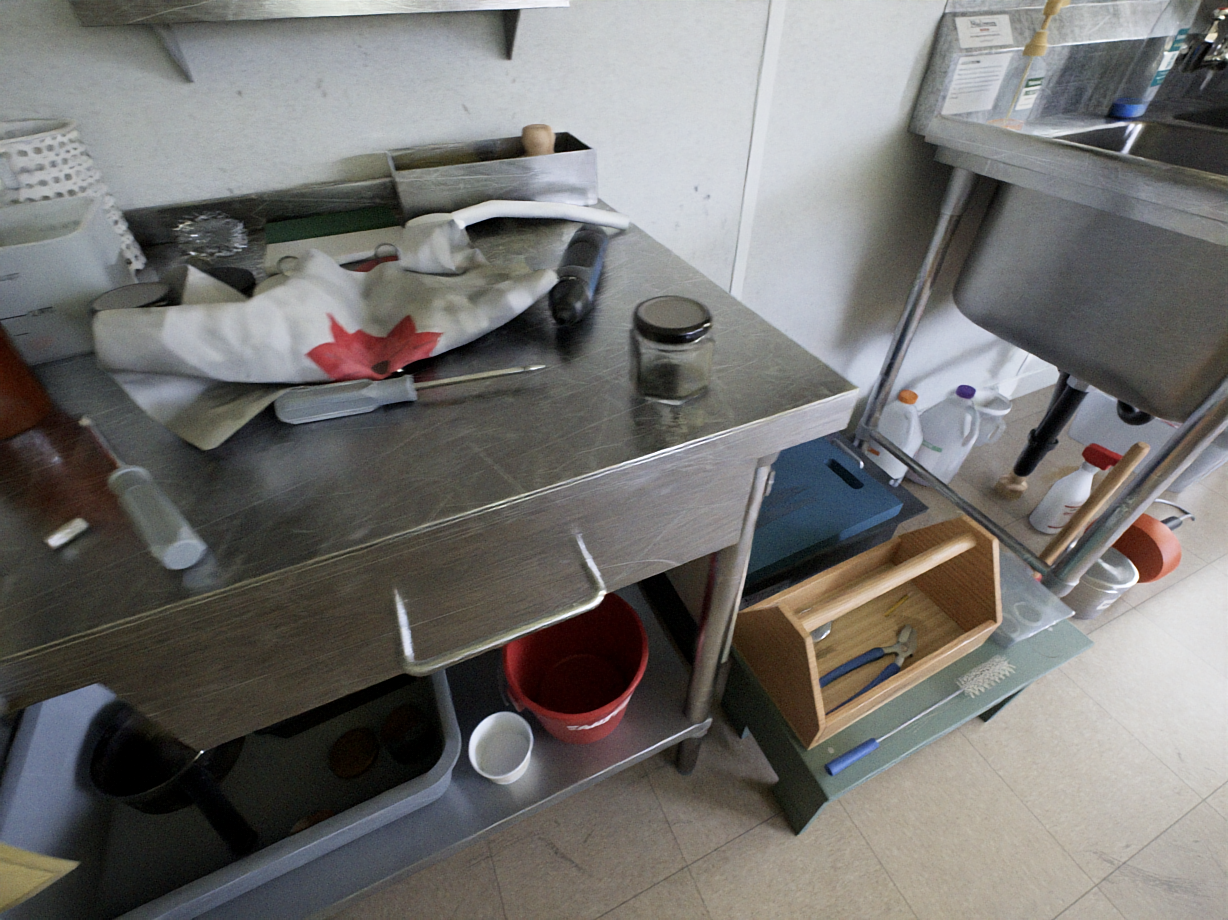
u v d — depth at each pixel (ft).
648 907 2.917
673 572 3.095
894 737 2.609
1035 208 3.026
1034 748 3.480
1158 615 4.169
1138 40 3.489
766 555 3.250
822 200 3.445
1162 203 2.385
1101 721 3.597
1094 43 3.356
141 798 2.390
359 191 2.297
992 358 5.552
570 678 3.000
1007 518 4.909
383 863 2.402
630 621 2.718
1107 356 2.915
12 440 1.248
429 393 1.366
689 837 3.149
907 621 3.032
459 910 2.918
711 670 2.420
